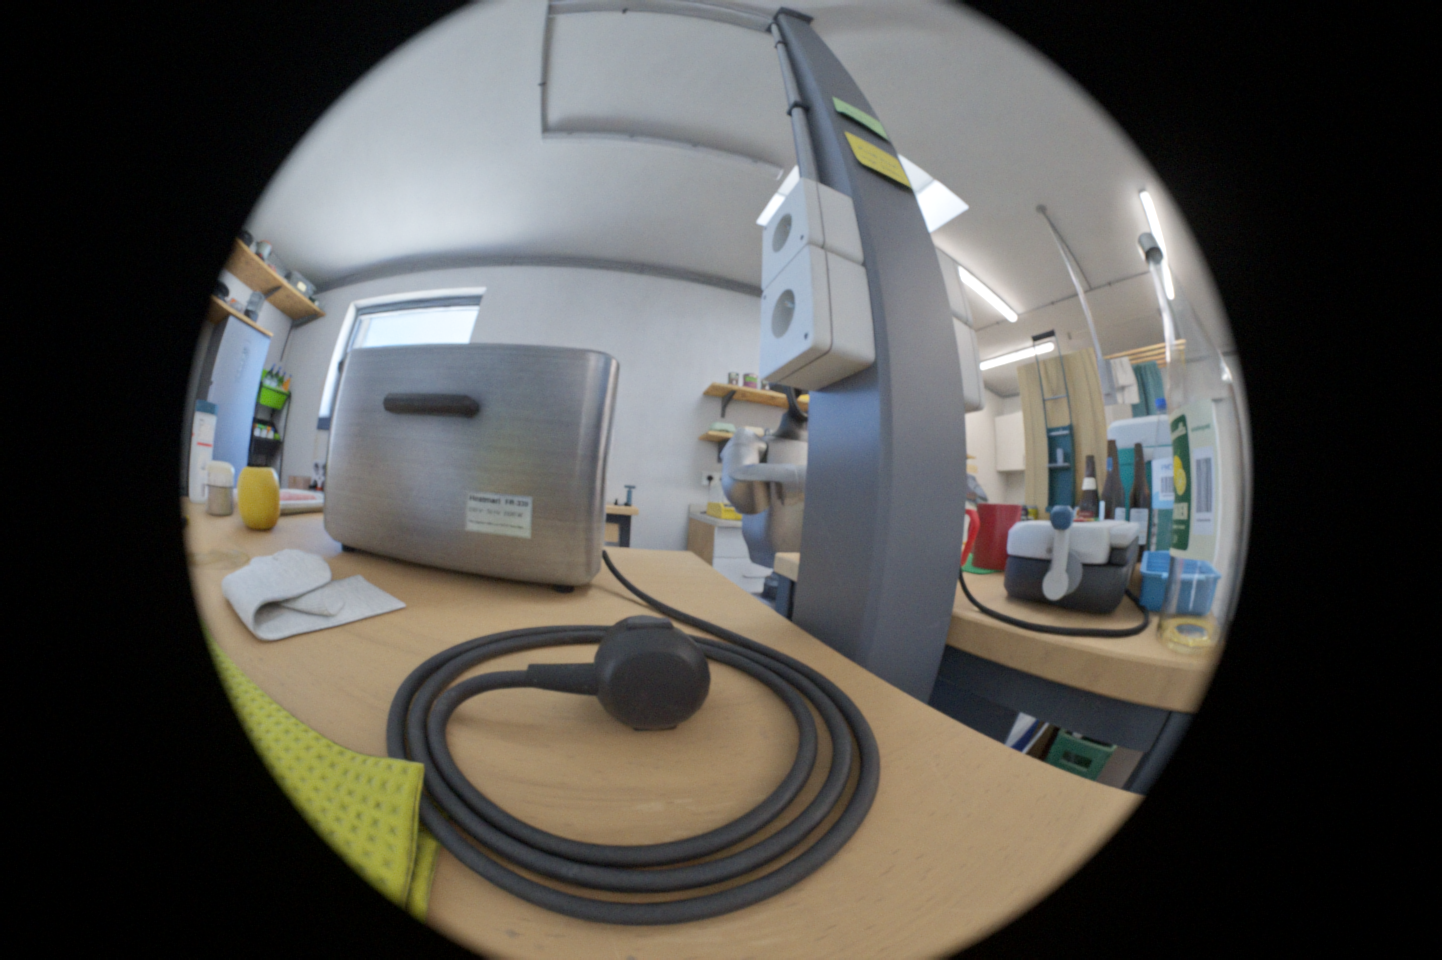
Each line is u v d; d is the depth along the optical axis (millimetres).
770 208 1731
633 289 2162
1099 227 579
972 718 214
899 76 472
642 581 324
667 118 921
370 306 1593
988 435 3293
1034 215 871
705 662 108
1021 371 872
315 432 1337
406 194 905
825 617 232
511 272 1899
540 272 1965
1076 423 659
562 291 2017
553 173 1194
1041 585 206
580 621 200
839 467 239
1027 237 1063
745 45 487
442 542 206
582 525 243
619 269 2113
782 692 127
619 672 95
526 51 341
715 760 87
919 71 400
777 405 2397
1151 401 954
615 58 523
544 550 232
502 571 223
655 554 482
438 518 206
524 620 181
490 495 221
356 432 179
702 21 358
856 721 99
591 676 96
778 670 149
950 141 719
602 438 256
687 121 945
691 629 212
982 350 2640
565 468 239
